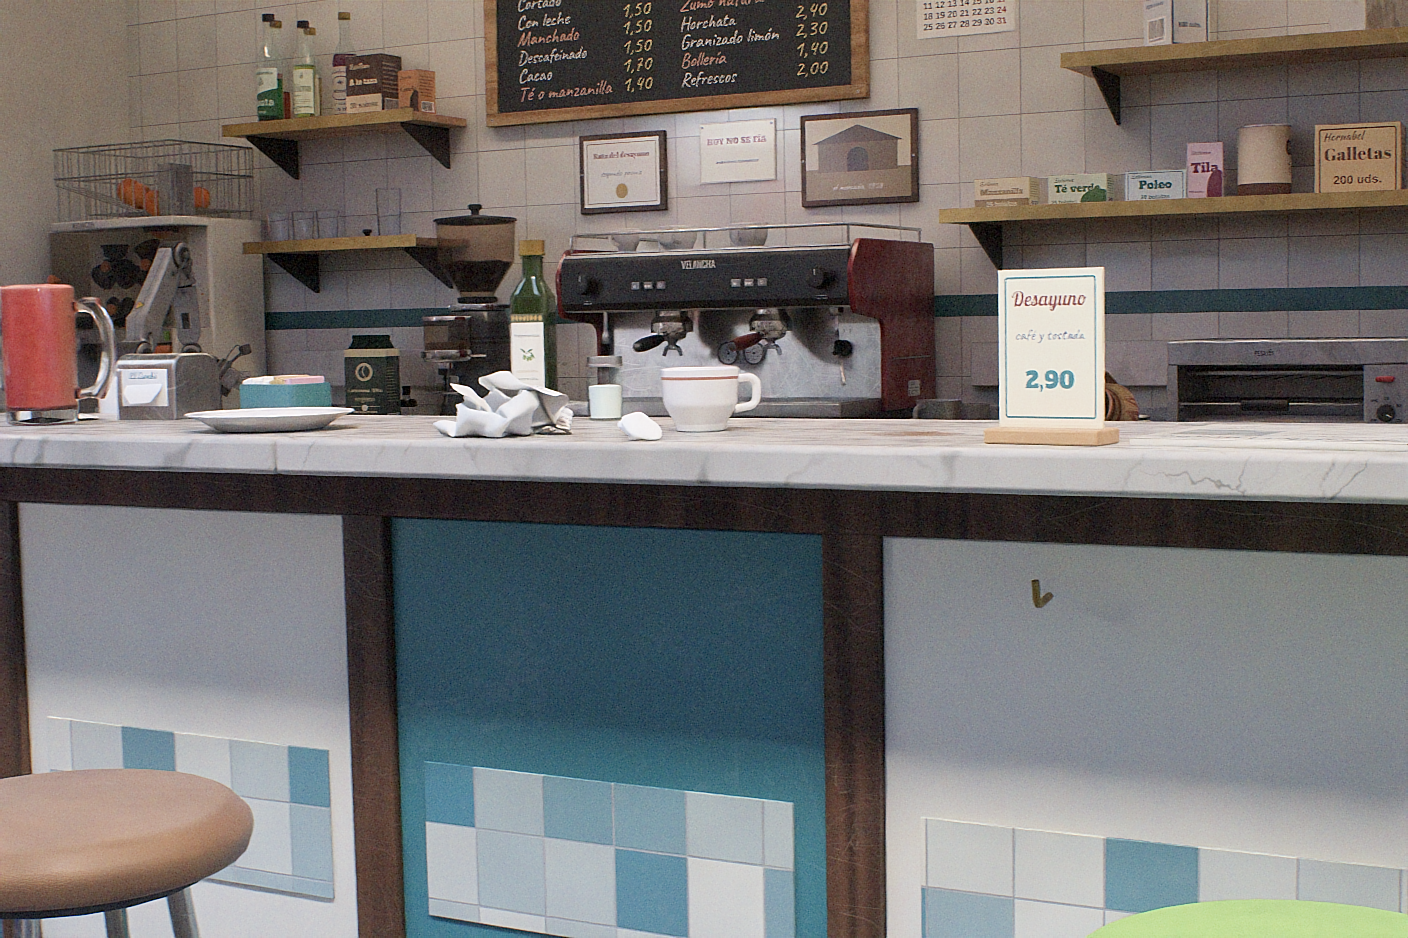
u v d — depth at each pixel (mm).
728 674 1963
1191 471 1550
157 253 4552
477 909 2133
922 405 3985
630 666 2018
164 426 2276
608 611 2025
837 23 4485
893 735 1881
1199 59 3926
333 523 2191
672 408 1941
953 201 4409
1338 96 3987
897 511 1845
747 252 4111
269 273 5381
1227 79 4093
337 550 2191
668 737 2003
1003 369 1696
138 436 2097
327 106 5239
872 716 1877
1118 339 4252
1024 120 4314
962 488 1646
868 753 1882
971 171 4383
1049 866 1811
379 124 4912
